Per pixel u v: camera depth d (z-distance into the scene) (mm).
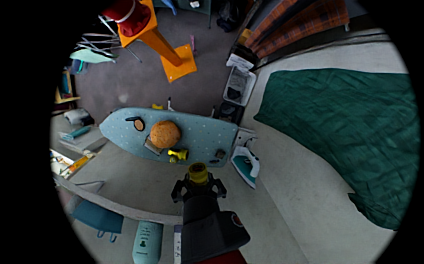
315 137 227
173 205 235
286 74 346
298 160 349
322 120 195
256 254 134
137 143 257
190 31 376
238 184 494
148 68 448
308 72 215
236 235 51
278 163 473
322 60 173
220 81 901
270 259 108
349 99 94
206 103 1013
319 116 205
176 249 69
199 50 578
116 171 154
